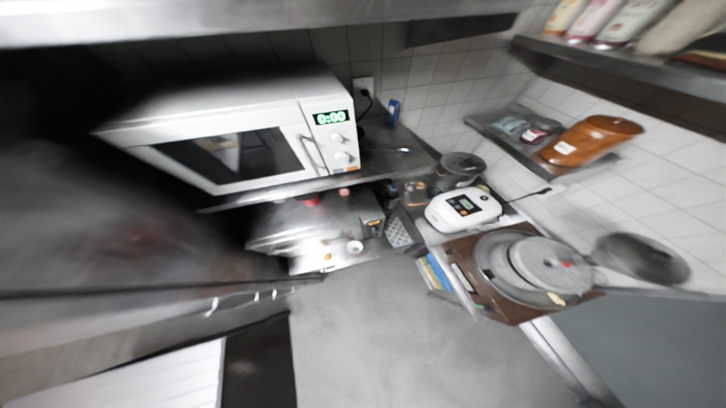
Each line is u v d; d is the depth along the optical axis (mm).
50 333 296
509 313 599
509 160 943
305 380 1170
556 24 470
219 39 397
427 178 1247
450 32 355
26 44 164
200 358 725
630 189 587
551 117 712
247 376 1187
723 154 430
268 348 1273
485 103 781
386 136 666
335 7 191
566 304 595
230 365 1222
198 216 501
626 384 886
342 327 1340
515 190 973
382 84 586
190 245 444
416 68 565
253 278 629
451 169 945
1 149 235
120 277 299
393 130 690
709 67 315
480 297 694
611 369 926
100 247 290
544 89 701
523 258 586
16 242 221
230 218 631
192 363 708
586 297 624
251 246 588
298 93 340
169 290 365
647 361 776
